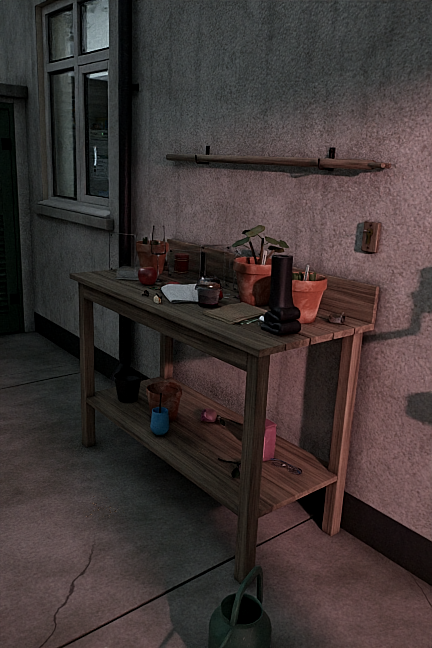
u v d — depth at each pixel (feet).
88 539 6.878
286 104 7.067
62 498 7.675
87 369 8.699
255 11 7.259
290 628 5.691
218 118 8.097
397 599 6.139
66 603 5.881
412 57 5.689
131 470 8.438
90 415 8.932
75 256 12.378
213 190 8.404
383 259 6.277
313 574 6.458
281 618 5.812
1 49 14.049
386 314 6.345
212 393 9.122
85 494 7.789
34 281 14.452
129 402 8.684
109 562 6.504
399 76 5.827
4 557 6.509
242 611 5.366
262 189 7.601
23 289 14.406
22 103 13.321
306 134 6.884
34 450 8.883
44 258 13.740
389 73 5.910
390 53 5.870
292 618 5.818
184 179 8.922
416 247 5.942
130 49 9.392
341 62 6.352
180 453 7.264
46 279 13.822
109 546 6.771
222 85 7.936
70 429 9.615
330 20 6.390
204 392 9.291
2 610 5.755
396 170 6.001
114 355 11.587
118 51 9.417
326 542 7.018
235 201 8.057
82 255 12.103
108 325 11.612
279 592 6.164
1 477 8.106
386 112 6.000
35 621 5.638
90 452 8.898
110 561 6.521
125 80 9.467
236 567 6.271
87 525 7.138
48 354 13.167
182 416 8.315
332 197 6.708
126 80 9.474
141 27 9.266
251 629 4.872
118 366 10.842
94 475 8.262
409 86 5.756
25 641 5.402
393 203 6.083
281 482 6.704
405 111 5.828
